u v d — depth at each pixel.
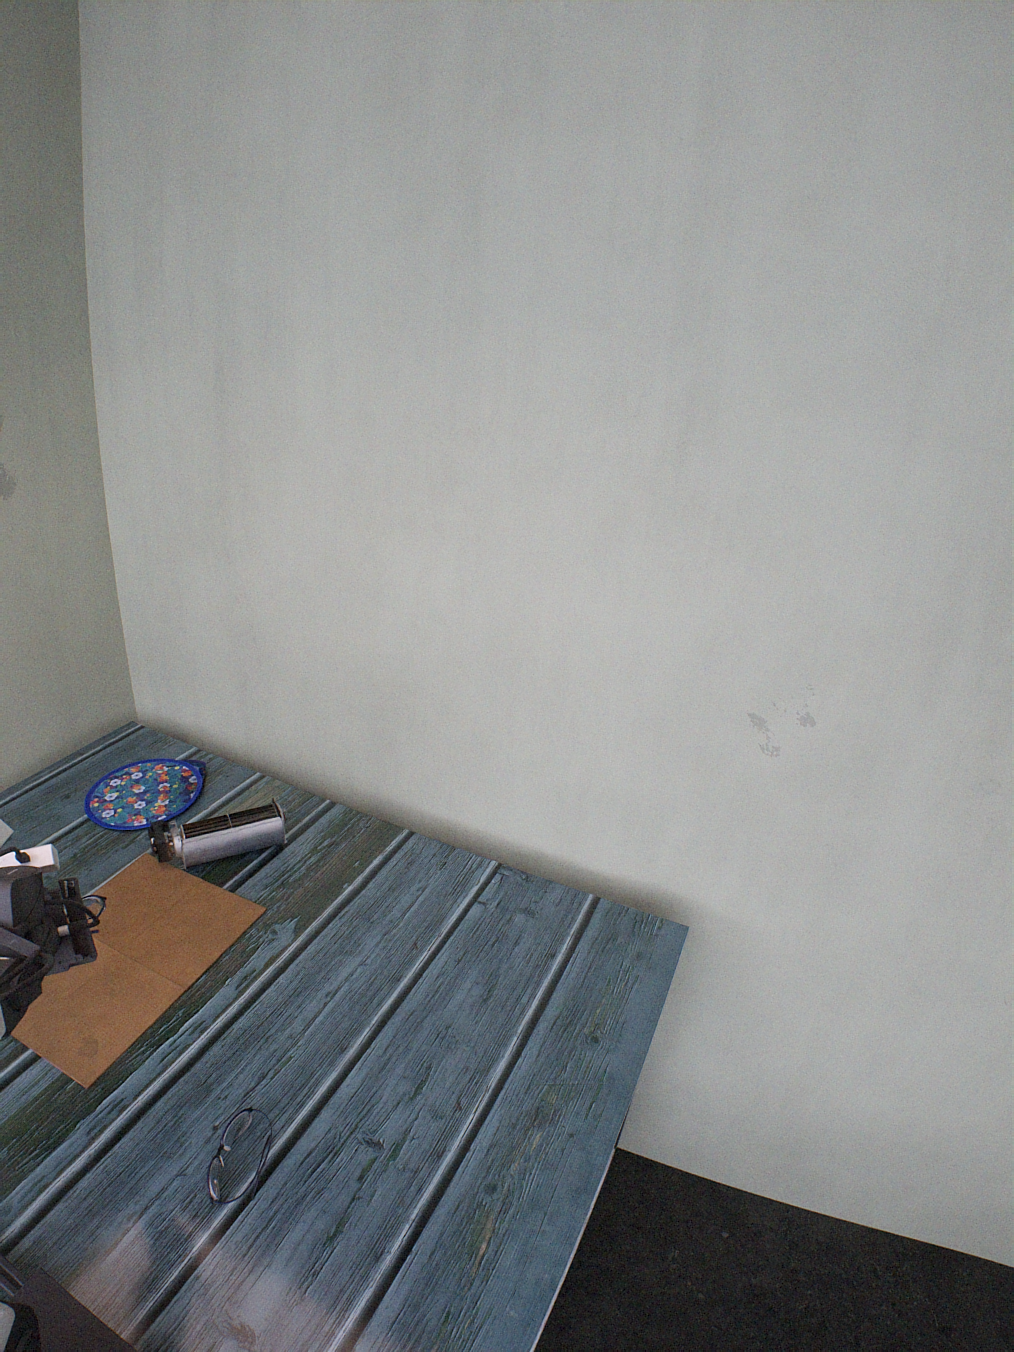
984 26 0.686
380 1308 0.654
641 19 0.837
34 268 1.266
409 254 1.099
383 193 1.076
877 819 1.123
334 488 1.319
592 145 0.931
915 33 0.718
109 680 1.722
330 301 1.184
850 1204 1.470
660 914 1.372
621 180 0.936
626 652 1.203
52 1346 0.553
